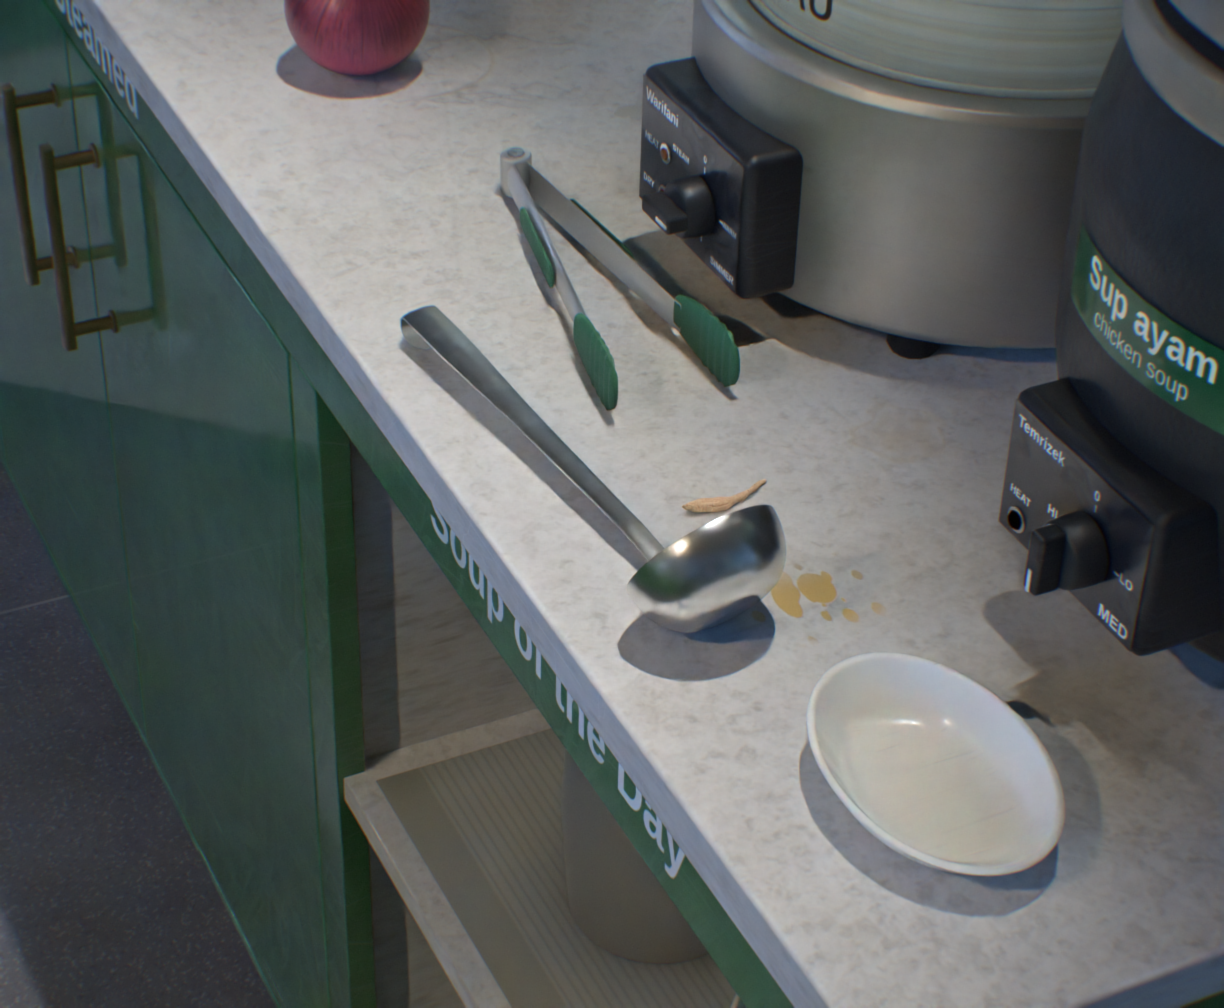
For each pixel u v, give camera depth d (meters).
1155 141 0.914
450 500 1.116
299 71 1.426
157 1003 1.955
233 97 1.399
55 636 2.307
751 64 1.165
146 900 2.043
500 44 1.459
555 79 1.425
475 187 1.325
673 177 1.225
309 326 1.251
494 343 1.205
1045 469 0.990
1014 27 1.106
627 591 1.015
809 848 0.935
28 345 2.066
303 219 1.294
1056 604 1.054
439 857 1.437
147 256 1.596
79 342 1.867
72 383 1.933
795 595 1.054
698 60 1.224
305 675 1.494
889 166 1.137
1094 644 1.034
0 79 1.891
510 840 1.449
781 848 0.935
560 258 1.269
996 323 1.170
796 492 1.114
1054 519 0.970
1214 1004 0.932
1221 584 0.961
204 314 1.499
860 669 0.982
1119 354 0.952
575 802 1.335
